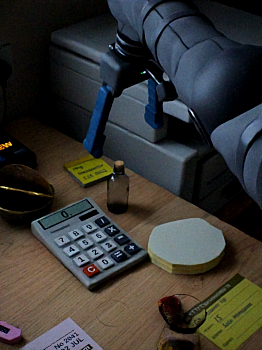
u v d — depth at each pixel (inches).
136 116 46.72
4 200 43.38
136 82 34.53
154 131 46.13
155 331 34.37
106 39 48.75
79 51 48.04
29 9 49.88
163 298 34.81
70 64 49.46
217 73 19.75
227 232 41.76
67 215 40.82
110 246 38.80
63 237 39.16
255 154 16.73
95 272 36.93
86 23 51.36
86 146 37.19
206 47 23.03
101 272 37.20
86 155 48.75
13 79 51.17
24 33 50.53
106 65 33.65
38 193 41.68
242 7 66.04
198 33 24.77
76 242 39.13
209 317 35.33
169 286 37.29
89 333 34.04
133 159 49.10
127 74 33.50
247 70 19.28
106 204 43.65
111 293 36.58
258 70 19.29
